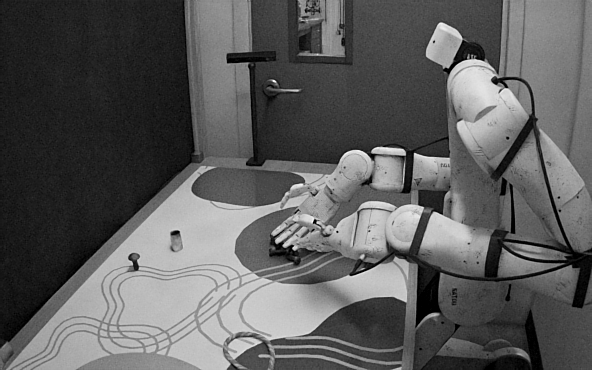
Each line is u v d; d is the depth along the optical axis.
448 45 0.791
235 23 1.688
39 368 0.767
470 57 0.794
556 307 1.549
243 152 1.905
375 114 1.734
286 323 0.940
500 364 1.166
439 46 0.796
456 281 0.943
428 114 1.686
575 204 0.594
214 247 1.208
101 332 0.888
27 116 0.886
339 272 1.104
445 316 0.988
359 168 1.058
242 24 1.684
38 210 0.947
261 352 0.861
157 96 1.472
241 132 1.870
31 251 0.923
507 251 0.681
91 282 1.049
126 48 1.258
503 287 0.922
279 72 1.750
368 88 1.699
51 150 0.992
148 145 1.438
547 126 1.578
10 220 0.854
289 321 0.946
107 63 1.158
